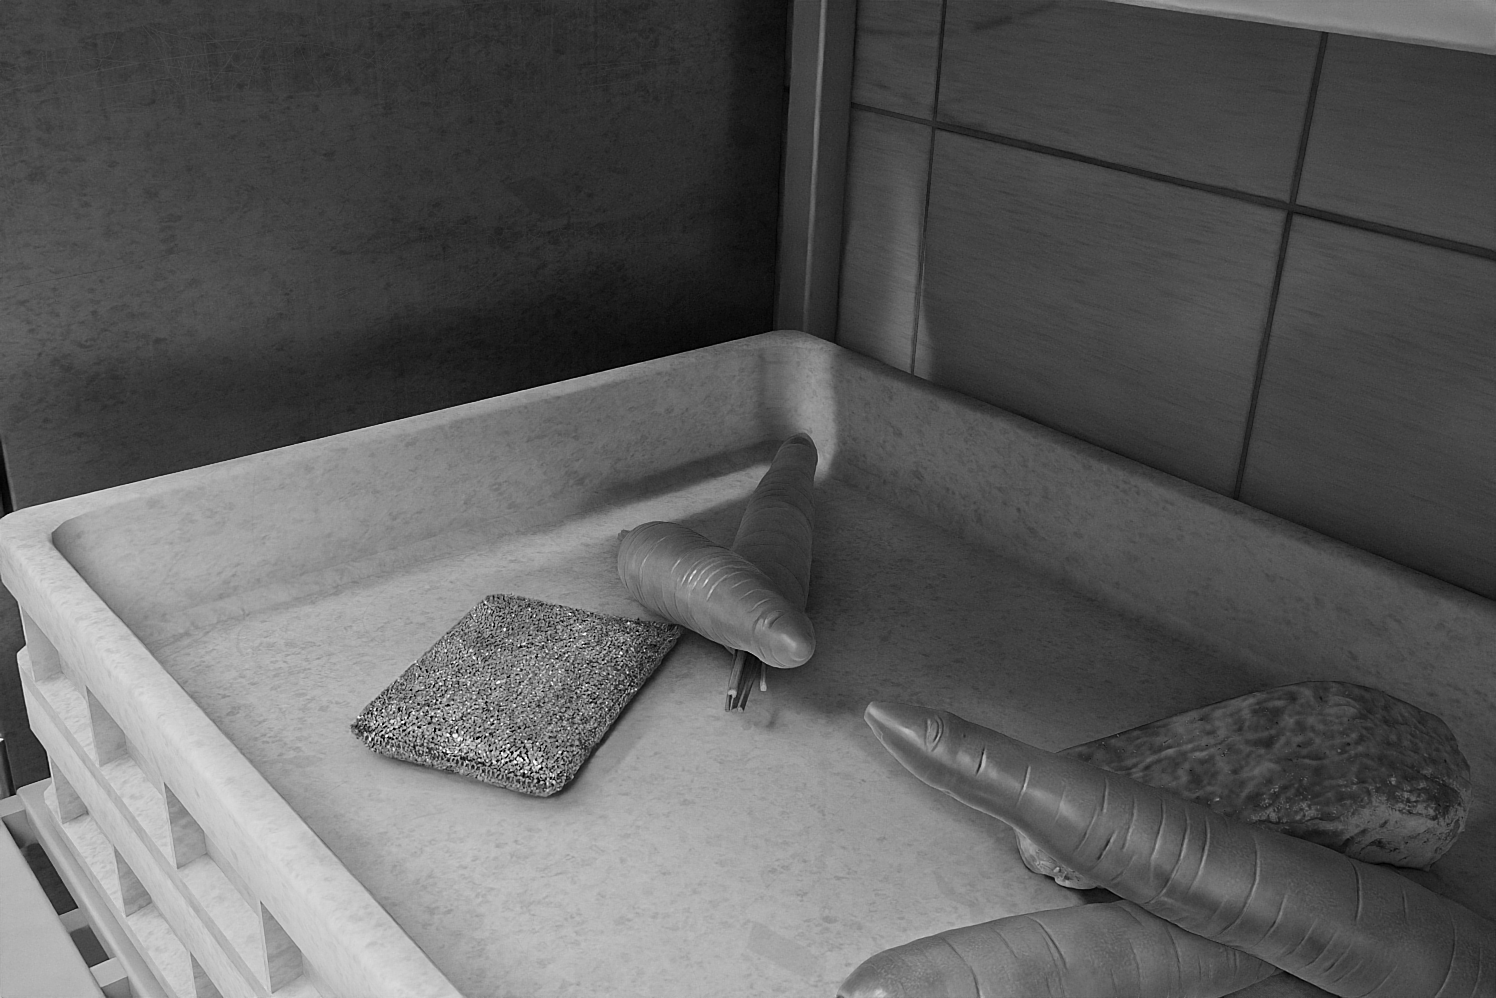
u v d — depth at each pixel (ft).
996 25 2.312
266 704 1.800
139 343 2.121
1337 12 0.206
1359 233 1.934
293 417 2.314
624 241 2.601
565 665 1.788
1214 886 1.263
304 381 2.305
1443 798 1.434
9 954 1.740
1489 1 0.189
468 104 2.319
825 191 2.617
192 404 2.203
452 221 2.372
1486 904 1.541
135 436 2.164
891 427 2.381
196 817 1.388
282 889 1.238
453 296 2.421
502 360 2.525
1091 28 2.178
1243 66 2.005
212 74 2.056
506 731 1.651
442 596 2.060
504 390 2.549
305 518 2.032
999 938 1.298
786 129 2.748
